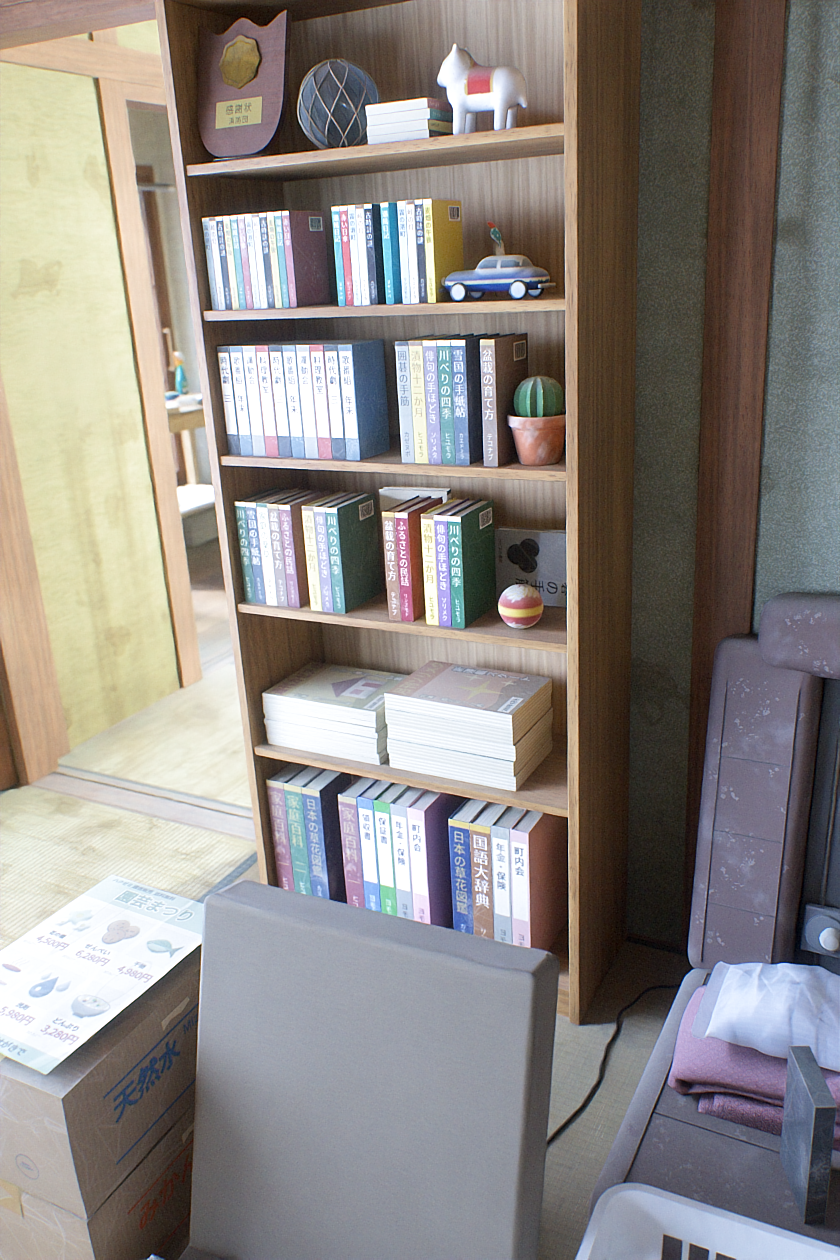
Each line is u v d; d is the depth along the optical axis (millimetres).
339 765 1983
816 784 1745
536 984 1168
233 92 1680
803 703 1688
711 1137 1468
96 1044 1350
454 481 1985
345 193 1899
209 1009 1364
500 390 1625
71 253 2933
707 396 1730
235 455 1877
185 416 5014
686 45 1589
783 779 1715
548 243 1758
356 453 1761
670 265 1702
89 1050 1340
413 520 1776
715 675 1756
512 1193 1194
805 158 1564
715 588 1829
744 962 1781
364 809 2011
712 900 1794
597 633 1740
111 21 2104
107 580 3199
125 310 3140
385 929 1278
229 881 2420
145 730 3249
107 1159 1351
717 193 1624
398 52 1772
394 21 1758
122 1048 1356
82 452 3052
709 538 1805
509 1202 1196
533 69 1680
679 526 1835
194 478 5786
